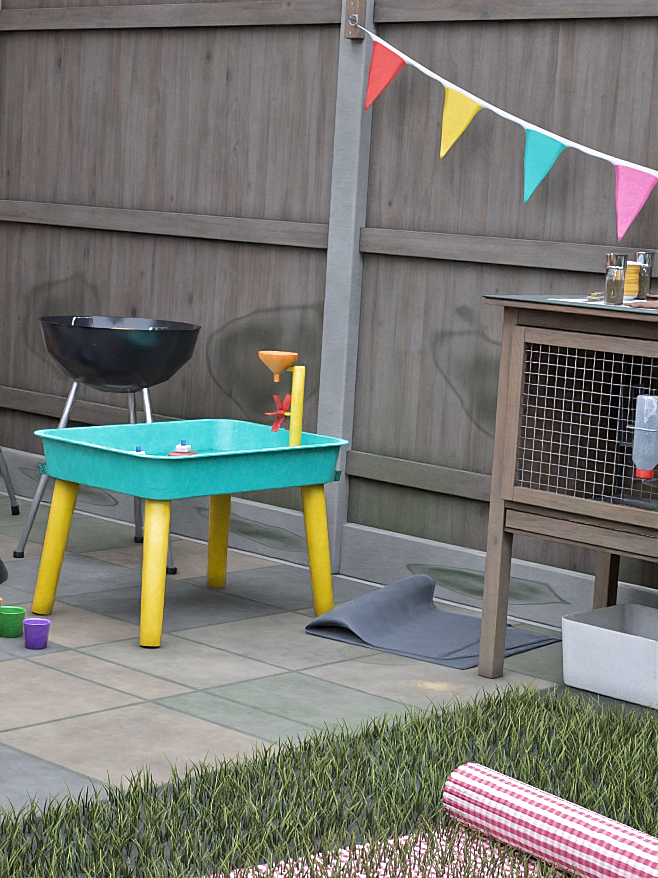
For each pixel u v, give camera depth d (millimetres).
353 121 5420
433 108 5283
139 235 6148
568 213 4991
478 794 3317
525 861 3246
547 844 3169
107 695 4135
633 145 4842
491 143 5152
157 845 3155
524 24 5054
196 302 5982
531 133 4927
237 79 5802
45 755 3681
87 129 6295
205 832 3205
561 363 4512
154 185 6087
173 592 5215
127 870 3028
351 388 5530
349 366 5511
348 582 5487
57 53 6380
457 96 5087
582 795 3547
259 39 5728
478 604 5243
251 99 5765
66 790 3481
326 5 5504
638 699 4314
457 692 4337
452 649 4720
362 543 5526
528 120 5062
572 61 4955
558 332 4261
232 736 3883
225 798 3452
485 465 5228
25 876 3045
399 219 5391
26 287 6563
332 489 5557
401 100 5361
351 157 5433
